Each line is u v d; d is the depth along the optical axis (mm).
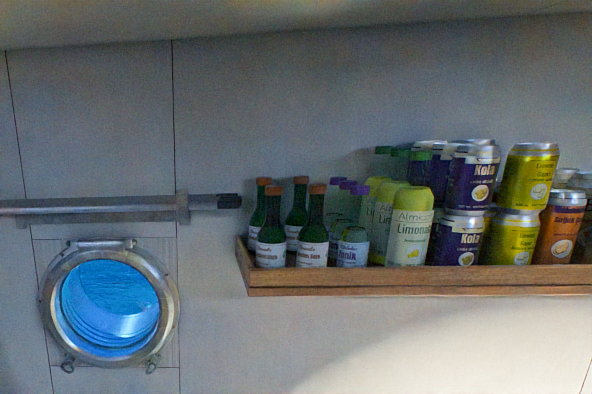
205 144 945
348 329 1059
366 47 853
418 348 1058
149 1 604
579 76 834
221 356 1119
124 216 1013
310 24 798
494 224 750
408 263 754
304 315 1058
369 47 852
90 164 984
